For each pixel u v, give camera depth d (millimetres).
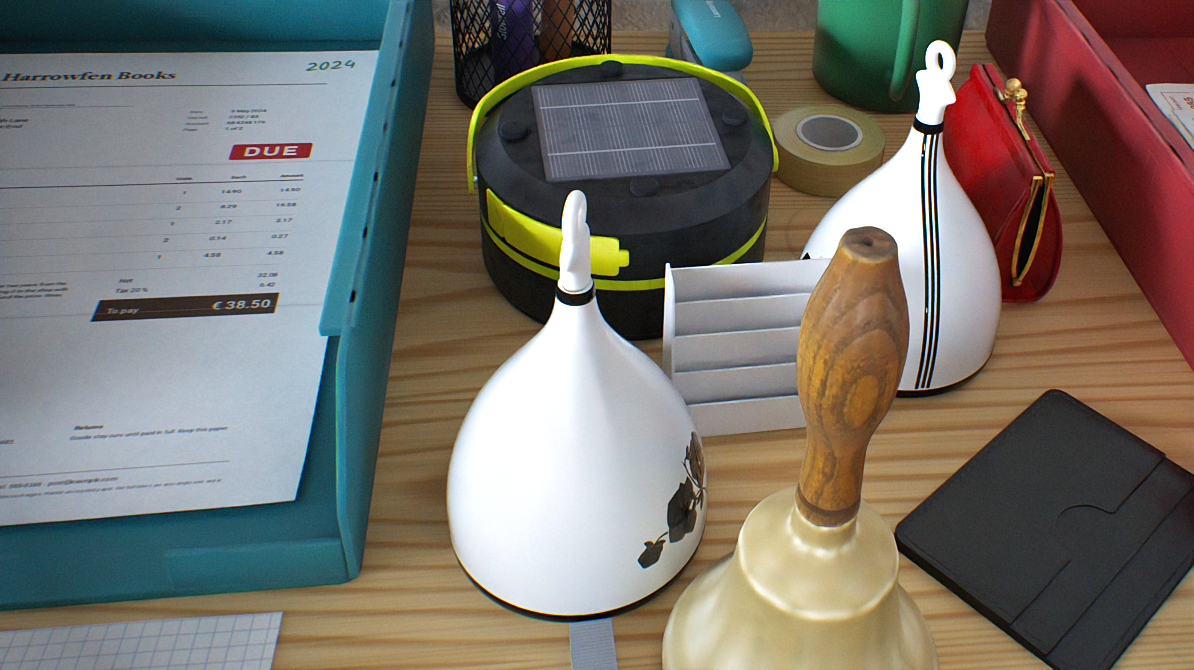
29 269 455
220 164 521
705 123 473
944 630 365
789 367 417
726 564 359
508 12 566
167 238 477
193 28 606
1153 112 509
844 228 436
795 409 422
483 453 342
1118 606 374
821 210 541
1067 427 433
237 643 341
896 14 579
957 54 677
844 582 309
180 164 519
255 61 591
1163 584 383
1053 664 356
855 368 265
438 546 374
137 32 603
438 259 490
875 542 320
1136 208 514
